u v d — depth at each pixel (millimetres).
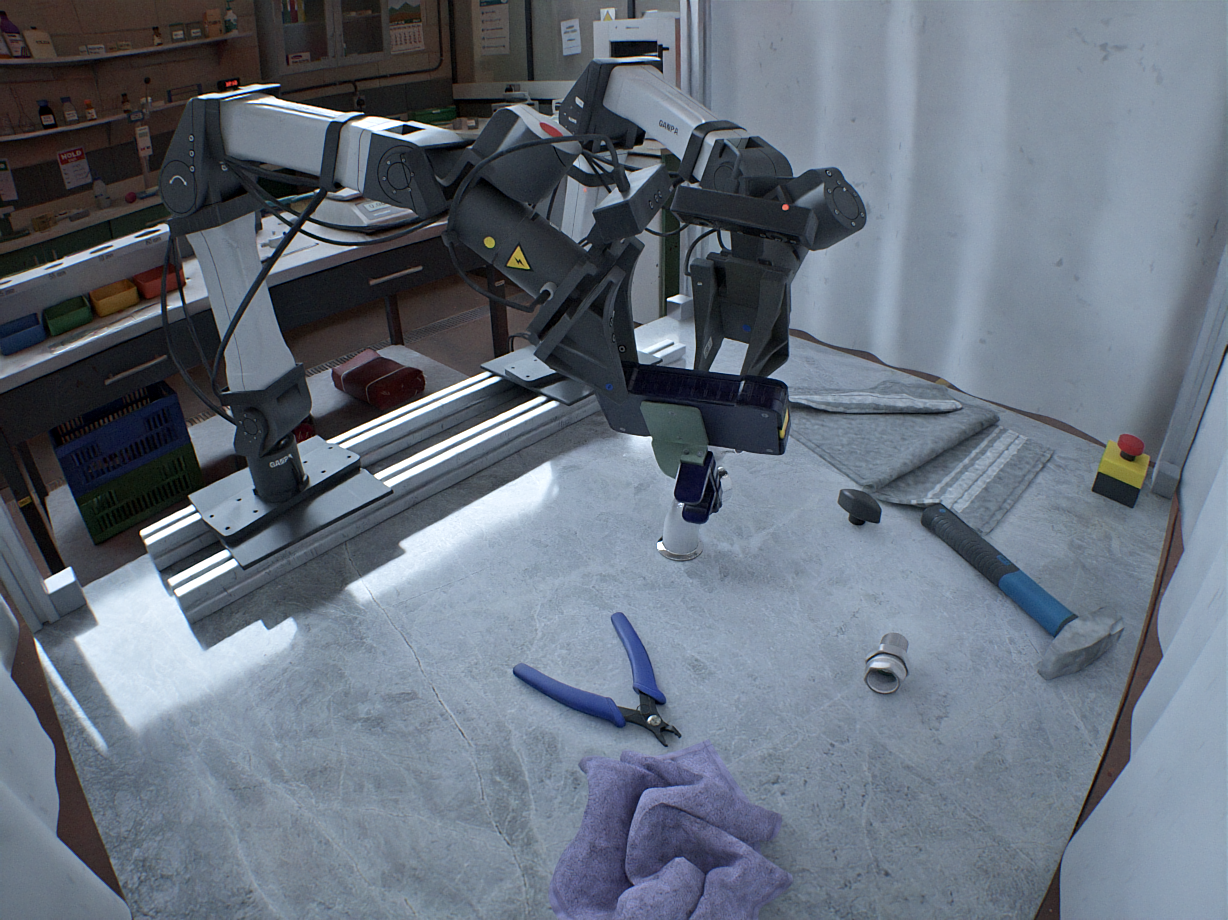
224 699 614
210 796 521
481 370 3201
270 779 543
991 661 637
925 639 670
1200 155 713
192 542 794
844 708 606
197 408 3007
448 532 835
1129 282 859
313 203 560
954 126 956
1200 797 296
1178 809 313
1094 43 753
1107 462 838
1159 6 689
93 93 3004
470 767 565
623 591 746
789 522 838
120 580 754
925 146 995
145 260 1700
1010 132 883
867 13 955
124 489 1803
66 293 1560
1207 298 787
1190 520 758
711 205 603
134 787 518
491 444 940
